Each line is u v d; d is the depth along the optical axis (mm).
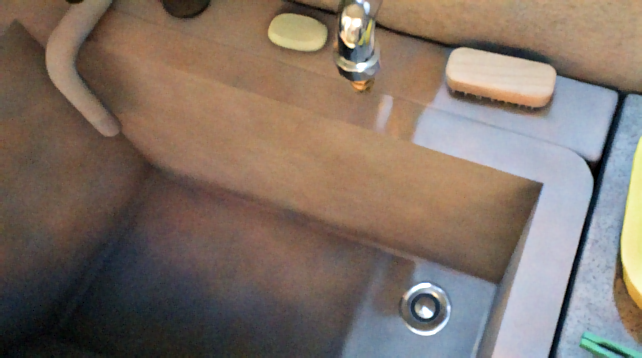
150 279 842
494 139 573
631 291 495
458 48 575
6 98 659
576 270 530
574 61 582
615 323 503
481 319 803
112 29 637
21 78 668
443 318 804
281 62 617
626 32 530
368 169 658
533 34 569
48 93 702
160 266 848
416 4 589
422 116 586
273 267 841
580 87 592
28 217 727
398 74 606
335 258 843
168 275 843
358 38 386
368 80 429
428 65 608
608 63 569
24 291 756
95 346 810
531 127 577
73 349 789
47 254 769
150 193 892
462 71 564
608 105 583
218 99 641
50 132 719
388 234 806
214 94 634
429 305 809
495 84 557
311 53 619
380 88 600
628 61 559
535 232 535
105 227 847
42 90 694
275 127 650
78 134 757
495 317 639
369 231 821
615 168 557
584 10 524
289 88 603
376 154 621
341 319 809
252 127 670
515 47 593
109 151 811
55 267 788
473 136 575
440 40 623
